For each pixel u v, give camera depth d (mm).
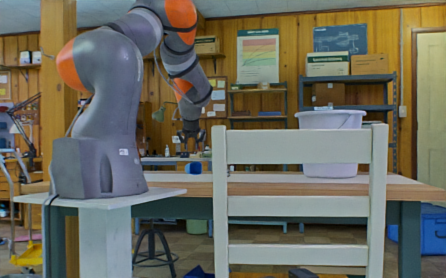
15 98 5033
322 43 4279
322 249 908
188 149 4605
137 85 1066
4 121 5059
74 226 1938
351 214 890
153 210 1497
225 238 915
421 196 1249
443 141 4073
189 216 1470
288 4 4086
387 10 4142
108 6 4089
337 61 3903
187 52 1492
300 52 4328
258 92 4329
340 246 906
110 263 1061
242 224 4396
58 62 1068
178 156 4083
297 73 4341
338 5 4123
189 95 1670
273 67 4388
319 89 4004
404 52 4121
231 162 897
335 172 1637
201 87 1630
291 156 883
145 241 3674
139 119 4713
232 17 4435
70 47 1046
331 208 892
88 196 972
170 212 1484
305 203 895
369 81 4152
